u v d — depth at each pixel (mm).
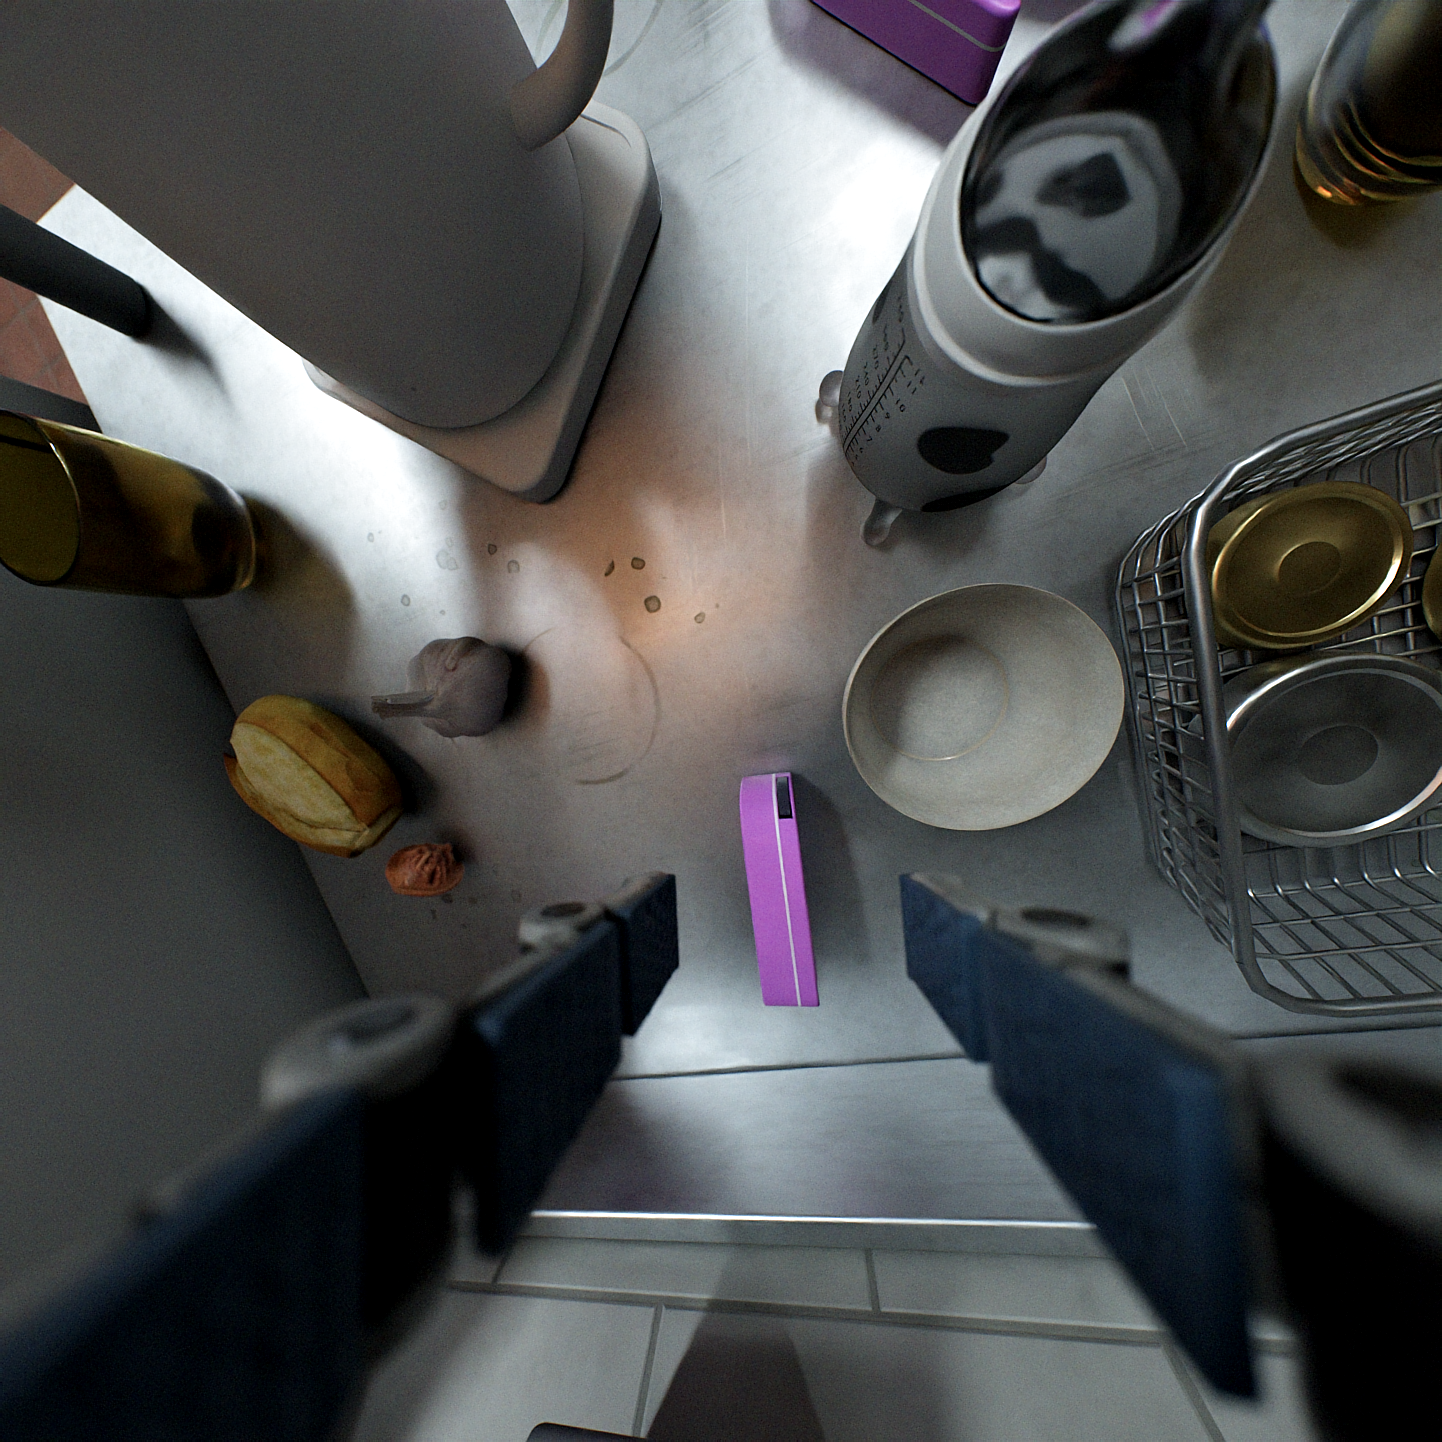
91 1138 235
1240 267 168
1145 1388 152
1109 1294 174
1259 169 84
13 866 234
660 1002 297
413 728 290
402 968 340
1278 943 214
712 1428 172
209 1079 280
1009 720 210
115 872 266
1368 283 162
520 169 145
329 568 278
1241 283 169
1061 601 162
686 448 221
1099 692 172
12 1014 223
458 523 254
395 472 255
